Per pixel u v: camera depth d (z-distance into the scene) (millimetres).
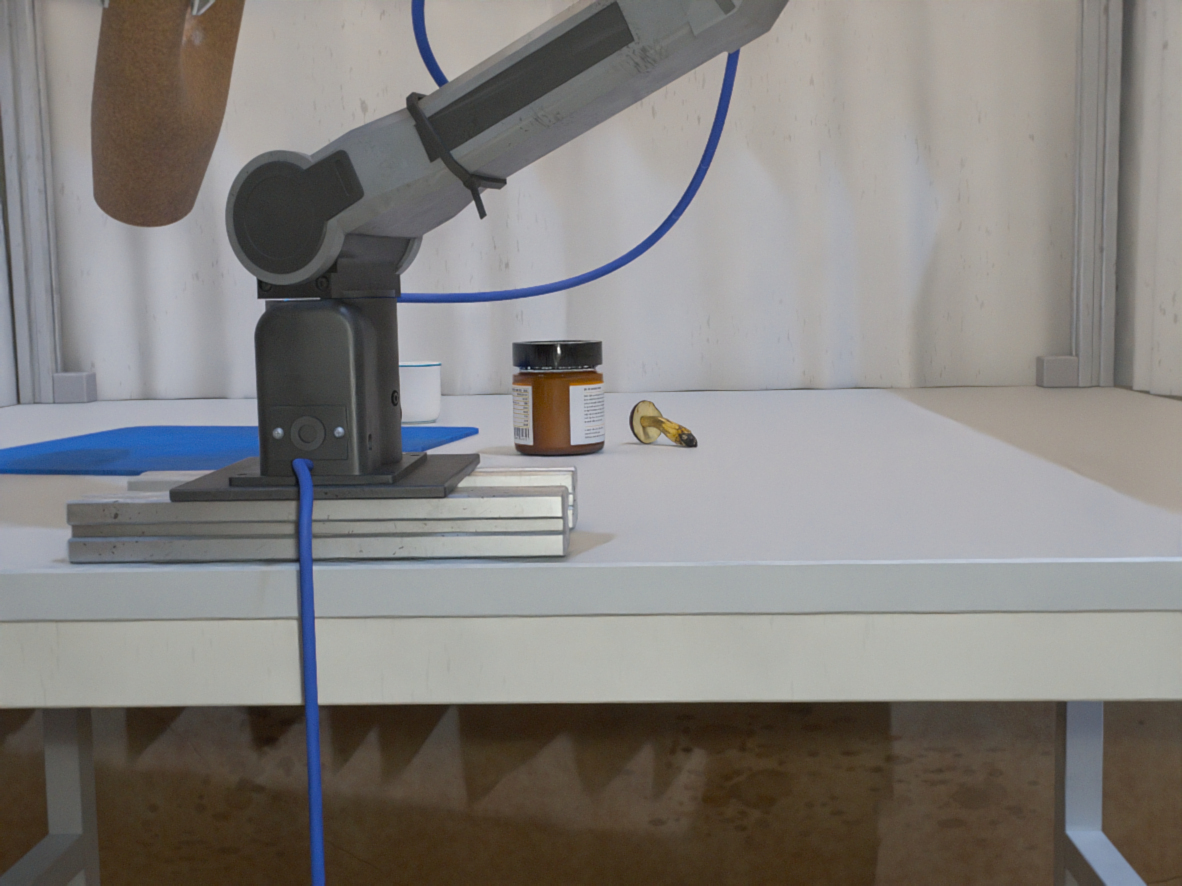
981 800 1893
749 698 651
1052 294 1690
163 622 659
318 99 1706
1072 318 1673
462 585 641
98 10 1711
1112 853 1624
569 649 652
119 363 1753
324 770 1898
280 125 1722
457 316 1719
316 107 1708
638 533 714
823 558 639
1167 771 1886
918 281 1693
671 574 636
